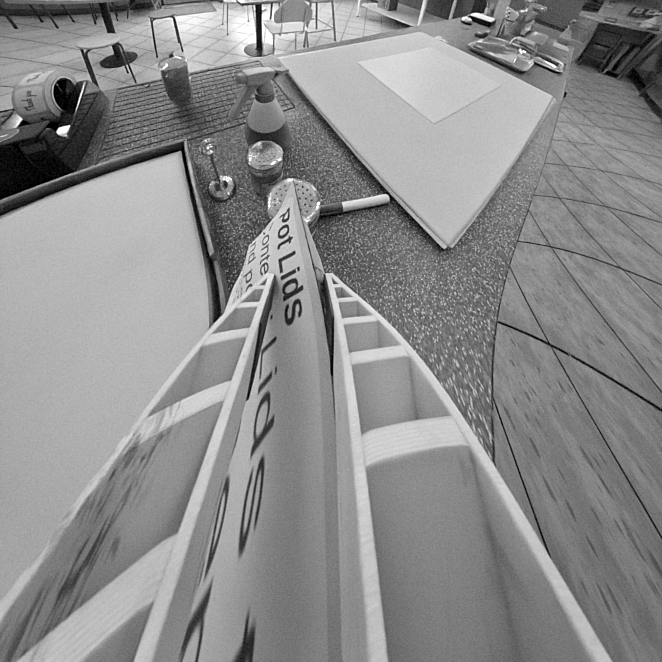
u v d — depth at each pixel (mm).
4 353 184
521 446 626
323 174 422
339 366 57
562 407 681
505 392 668
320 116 573
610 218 1188
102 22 2839
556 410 675
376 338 66
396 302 244
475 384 207
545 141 551
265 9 4133
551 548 575
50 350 182
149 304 194
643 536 618
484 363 216
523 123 593
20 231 237
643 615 576
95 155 355
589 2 3704
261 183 342
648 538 619
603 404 709
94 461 156
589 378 732
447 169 438
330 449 63
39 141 285
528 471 611
